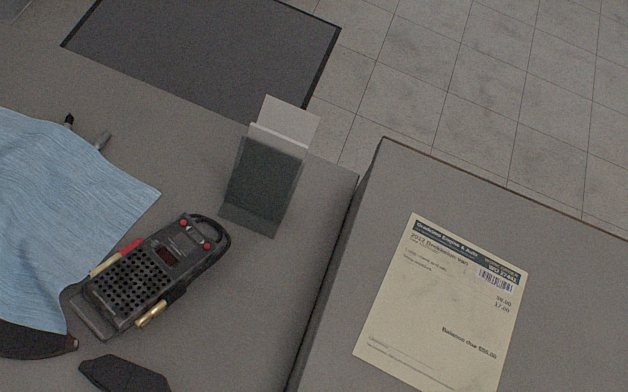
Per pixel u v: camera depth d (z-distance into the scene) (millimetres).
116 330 999
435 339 999
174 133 1221
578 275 1133
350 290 1007
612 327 1095
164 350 1011
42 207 1078
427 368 971
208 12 2519
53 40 2274
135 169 1161
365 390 931
